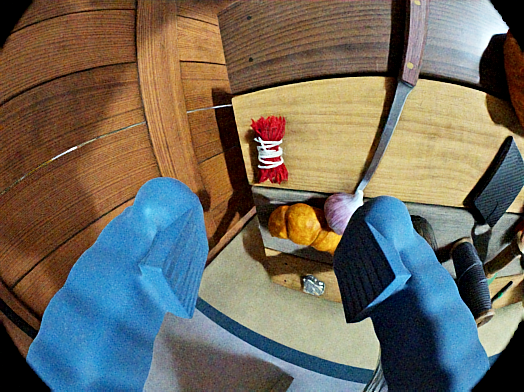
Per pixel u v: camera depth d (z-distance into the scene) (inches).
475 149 3.27
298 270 13.02
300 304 13.94
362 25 4.05
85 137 7.44
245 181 26.36
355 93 5.76
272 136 7.78
